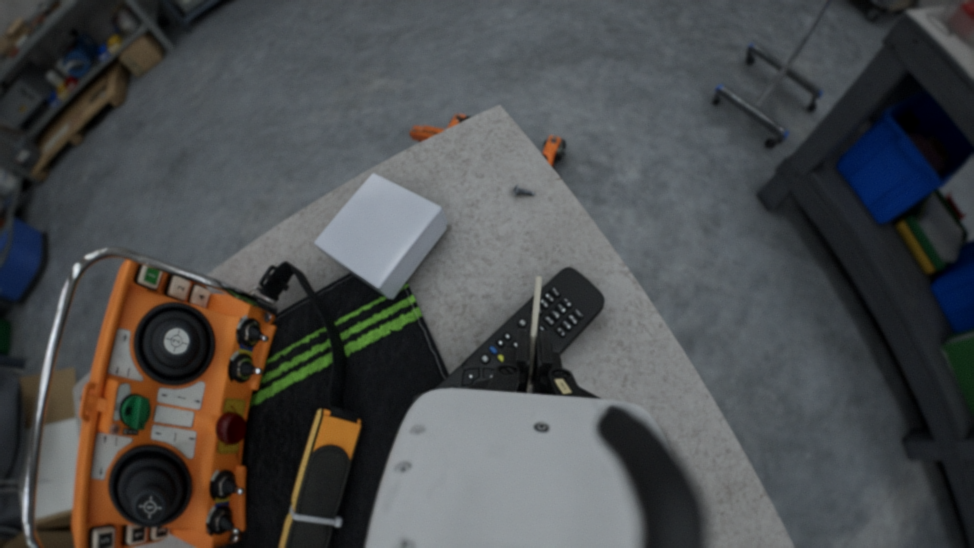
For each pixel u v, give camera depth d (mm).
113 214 1585
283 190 1467
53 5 1244
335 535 276
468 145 379
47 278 1532
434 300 332
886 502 928
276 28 1903
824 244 1224
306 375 318
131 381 222
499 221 350
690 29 1612
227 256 1399
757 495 263
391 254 303
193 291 286
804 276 1195
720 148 1373
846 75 1497
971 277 687
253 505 286
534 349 214
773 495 999
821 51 1557
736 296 1196
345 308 333
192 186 1549
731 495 266
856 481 969
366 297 334
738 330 1162
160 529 233
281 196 1458
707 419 286
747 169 1338
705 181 1331
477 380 288
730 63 1525
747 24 1626
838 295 1162
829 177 989
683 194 1320
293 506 255
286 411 309
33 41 1223
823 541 928
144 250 1471
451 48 1644
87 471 179
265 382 318
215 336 280
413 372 312
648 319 314
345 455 276
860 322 1125
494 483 98
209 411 266
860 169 904
